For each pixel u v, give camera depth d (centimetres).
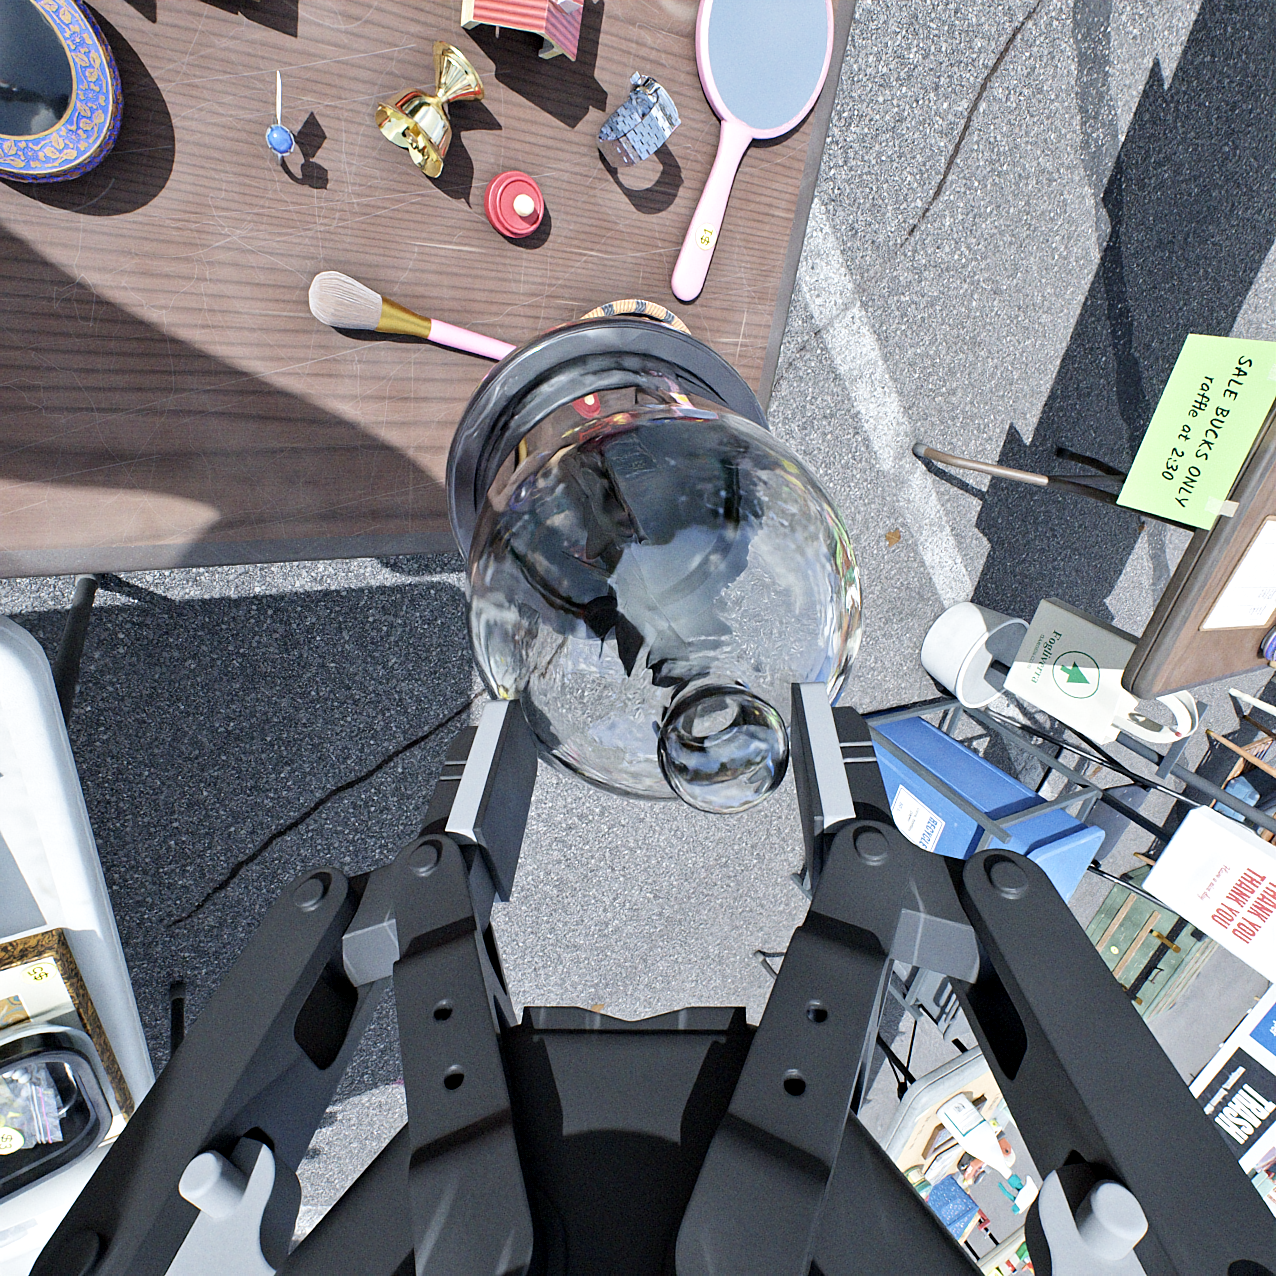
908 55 135.3
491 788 13.6
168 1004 157.1
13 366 41.0
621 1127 8.8
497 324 52.2
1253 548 129.6
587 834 194.8
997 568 226.8
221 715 132.9
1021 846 180.1
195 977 157.1
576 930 212.1
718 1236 7.2
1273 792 383.9
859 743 13.8
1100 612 272.0
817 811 12.2
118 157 39.1
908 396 175.5
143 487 46.7
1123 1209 7.5
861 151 139.9
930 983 207.4
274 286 45.0
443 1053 9.2
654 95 45.3
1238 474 121.1
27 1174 58.9
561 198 50.3
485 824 13.1
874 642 214.6
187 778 135.4
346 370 49.1
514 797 15.0
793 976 9.4
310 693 139.1
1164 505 130.9
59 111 34.6
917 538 201.8
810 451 169.2
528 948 205.7
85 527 46.2
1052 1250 7.9
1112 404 215.3
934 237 157.3
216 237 42.5
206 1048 10.2
